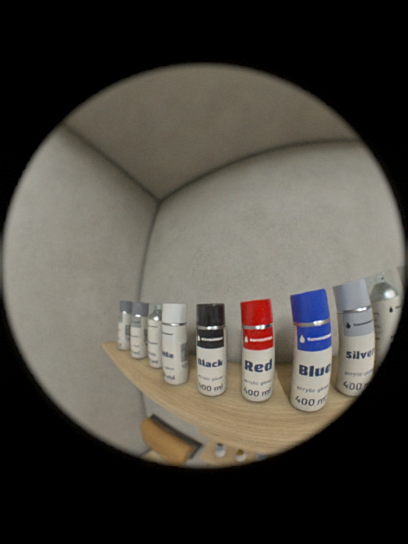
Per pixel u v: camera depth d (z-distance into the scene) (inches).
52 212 8.83
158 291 21.75
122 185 23.06
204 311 8.15
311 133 10.50
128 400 12.09
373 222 5.29
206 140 18.42
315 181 11.56
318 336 3.66
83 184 13.53
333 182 9.58
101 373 11.12
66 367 6.60
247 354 6.13
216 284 16.00
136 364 9.27
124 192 23.78
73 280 12.39
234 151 20.87
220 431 2.48
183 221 24.80
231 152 21.22
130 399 12.56
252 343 6.15
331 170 9.80
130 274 23.78
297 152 14.54
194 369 9.83
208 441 6.09
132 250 25.29
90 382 8.57
